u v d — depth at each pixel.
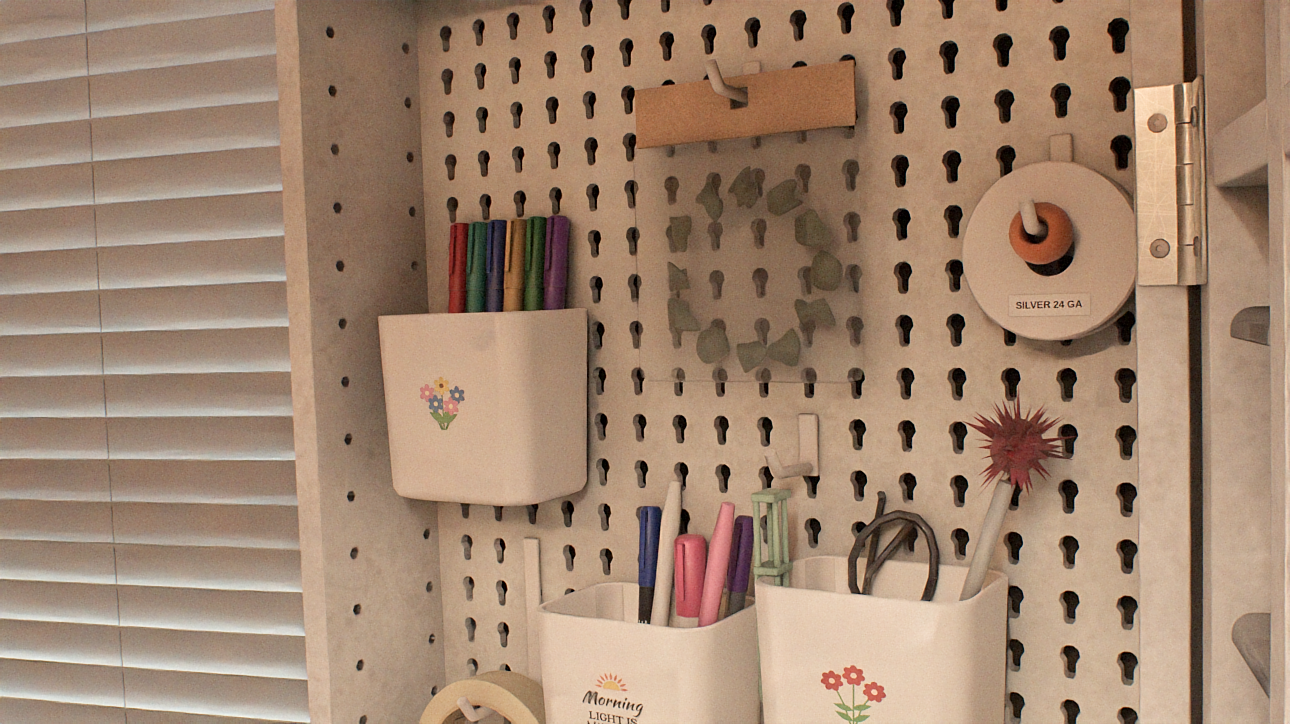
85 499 1.294
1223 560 0.413
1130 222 0.502
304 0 0.659
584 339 0.667
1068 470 0.548
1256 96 0.402
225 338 1.224
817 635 0.539
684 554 0.626
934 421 0.580
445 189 0.730
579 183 0.678
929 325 0.578
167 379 1.244
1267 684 0.411
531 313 0.627
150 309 1.252
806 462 0.610
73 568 1.302
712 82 0.584
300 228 0.663
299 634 1.231
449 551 0.746
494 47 0.704
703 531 0.651
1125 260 0.503
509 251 0.685
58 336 1.277
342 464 0.683
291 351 0.673
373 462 0.703
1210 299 0.410
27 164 1.289
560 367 0.649
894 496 0.593
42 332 1.297
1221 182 0.394
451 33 0.742
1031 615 0.561
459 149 0.722
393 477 0.673
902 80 0.577
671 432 0.657
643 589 0.654
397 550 0.719
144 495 1.272
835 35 0.594
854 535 0.606
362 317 0.696
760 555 0.573
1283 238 0.307
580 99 0.675
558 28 0.679
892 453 0.592
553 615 0.615
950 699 0.511
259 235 1.215
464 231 0.711
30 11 1.269
